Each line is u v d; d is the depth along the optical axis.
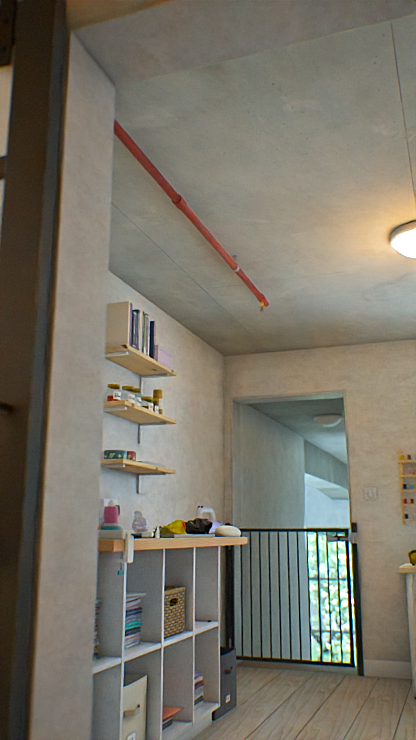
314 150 2.494
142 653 2.648
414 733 3.233
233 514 5.110
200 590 3.549
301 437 7.942
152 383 4.064
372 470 4.826
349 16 1.419
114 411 3.447
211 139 2.424
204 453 4.813
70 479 1.312
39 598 1.185
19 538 1.155
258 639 5.681
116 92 2.166
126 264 3.558
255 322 4.540
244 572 5.467
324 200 2.869
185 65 1.568
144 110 2.258
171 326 4.421
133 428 3.773
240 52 1.526
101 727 2.453
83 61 1.501
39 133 1.345
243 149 2.488
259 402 5.428
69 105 1.426
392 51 1.980
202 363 4.925
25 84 1.387
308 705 3.753
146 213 2.988
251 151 2.501
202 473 4.743
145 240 3.265
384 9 1.400
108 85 1.611
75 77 1.461
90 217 1.474
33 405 1.217
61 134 1.402
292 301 4.126
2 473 1.196
